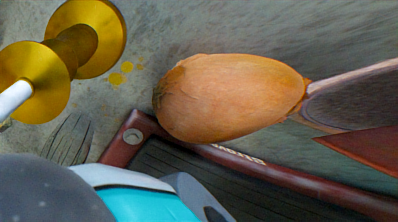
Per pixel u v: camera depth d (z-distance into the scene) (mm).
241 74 171
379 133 166
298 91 171
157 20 224
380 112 212
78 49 199
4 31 298
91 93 284
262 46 208
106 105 282
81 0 234
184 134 197
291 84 170
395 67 200
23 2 272
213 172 232
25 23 282
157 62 239
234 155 235
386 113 212
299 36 203
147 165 257
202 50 220
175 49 228
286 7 199
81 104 296
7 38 300
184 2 211
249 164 231
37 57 126
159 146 243
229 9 205
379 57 202
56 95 131
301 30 202
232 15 206
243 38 209
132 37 240
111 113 284
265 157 241
